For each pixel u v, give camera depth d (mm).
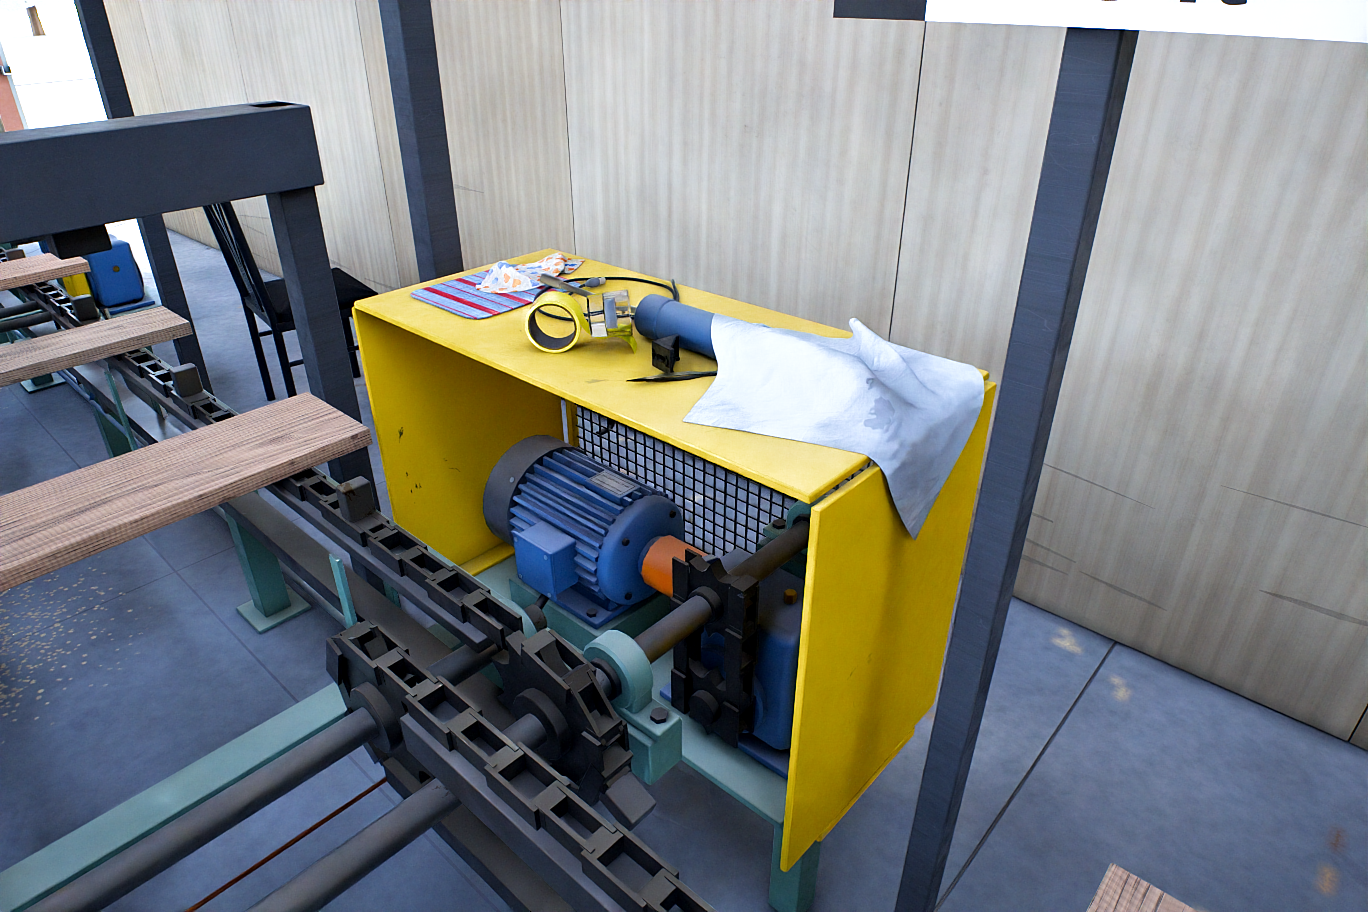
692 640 1210
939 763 942
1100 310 1818
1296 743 1795
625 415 967
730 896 1507
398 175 3497
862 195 2103
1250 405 1685
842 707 1038
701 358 1112
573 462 1455
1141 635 2028
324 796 1694
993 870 1547
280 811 1661
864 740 1144
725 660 1139
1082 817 1643
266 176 1490
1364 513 1615
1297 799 1669
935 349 2124
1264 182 1532
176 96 4784
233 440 1268
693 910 668
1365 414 1556
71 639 2098
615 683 988
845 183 2122
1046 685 1958
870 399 929
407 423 1470
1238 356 1668
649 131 2493
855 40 1964
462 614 979
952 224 1973
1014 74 1758
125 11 4855
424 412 1489
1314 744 1791
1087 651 2057
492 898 1504
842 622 948
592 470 1431
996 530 783
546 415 1713
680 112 2389
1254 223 1567
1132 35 585
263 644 2087
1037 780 1723
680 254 2591
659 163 2513
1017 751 1790
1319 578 1712
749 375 1037
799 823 1062
